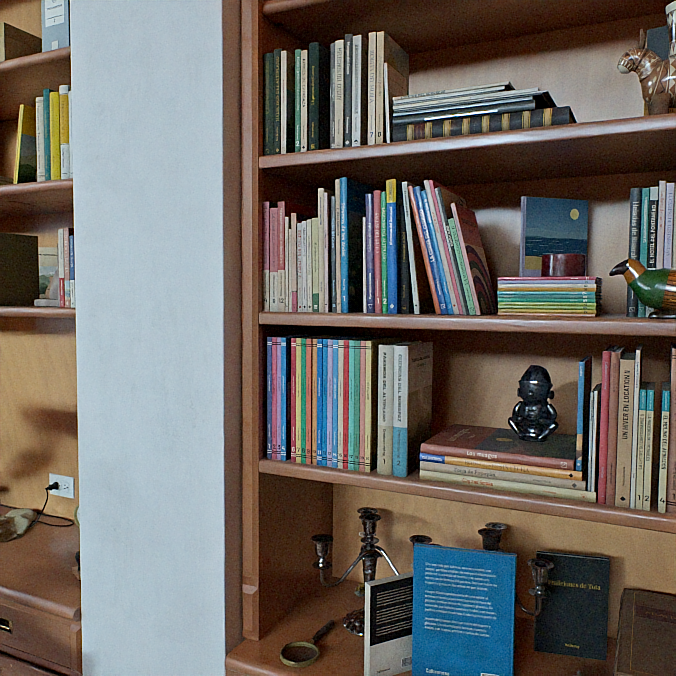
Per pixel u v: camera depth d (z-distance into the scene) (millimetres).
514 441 1328
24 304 1919
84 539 1614
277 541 1544
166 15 1416
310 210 1510
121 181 1498
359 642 1472
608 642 1479
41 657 1712
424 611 1317
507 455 1226
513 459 1220
